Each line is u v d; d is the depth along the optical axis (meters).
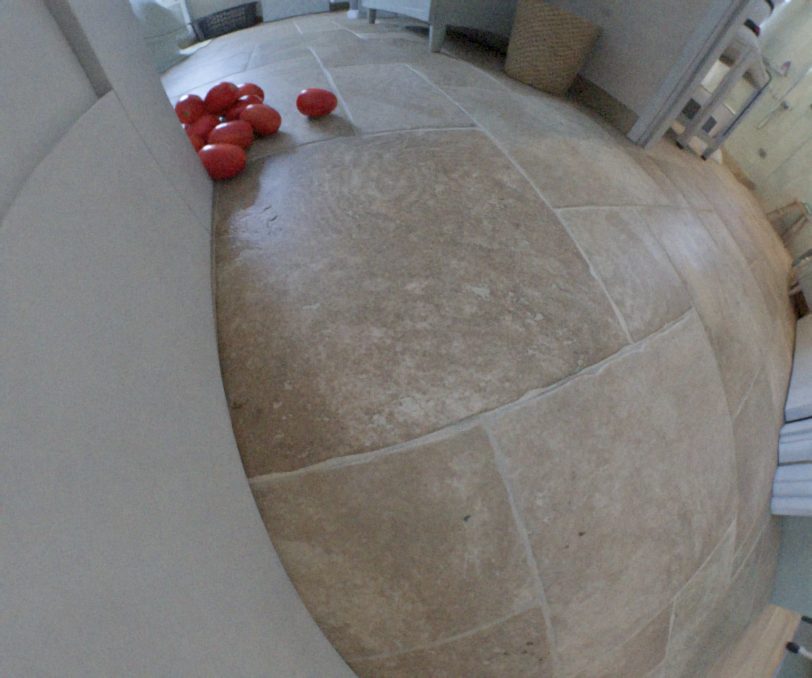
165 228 0.156
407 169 0.303
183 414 0.132
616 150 0.408
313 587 0.154
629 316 0.256
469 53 0.578
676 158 0.508
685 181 0.444
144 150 0.122
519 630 0.140
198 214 0.219
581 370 0.231
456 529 0.179
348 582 0.158
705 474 0.192
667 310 0.266
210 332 0.201
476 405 0.214
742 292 0.320
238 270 0.241
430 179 0.299
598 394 0.223
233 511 0.137
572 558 0.168
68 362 0.059
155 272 0.138
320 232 0.261
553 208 0.303
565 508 0.186
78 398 0.060
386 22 0.812
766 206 0.894
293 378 0.211
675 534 0.167
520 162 0.331
